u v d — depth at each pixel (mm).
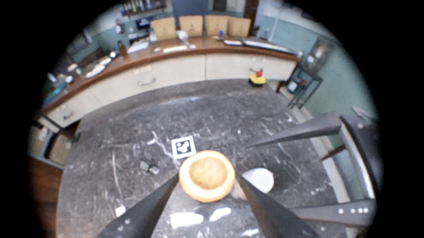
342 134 78
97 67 428
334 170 1114
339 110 919
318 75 1023
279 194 313
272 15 1111
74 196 294
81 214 270
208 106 465
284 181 330
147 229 60
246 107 467
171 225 281
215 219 289
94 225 261
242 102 481
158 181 332
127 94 573
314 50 772
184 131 408
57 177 774
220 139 394
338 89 832
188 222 286
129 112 464
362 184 53
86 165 350
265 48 492
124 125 430
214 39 546
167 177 338
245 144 386
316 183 322
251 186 104
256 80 499
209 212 297
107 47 1891
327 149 1242
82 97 445
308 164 354
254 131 411
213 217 292
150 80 548
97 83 427
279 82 773
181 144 385
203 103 473
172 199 311
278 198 308
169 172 345
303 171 343
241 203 306
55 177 747
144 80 535
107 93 508
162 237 266
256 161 360
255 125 424
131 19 1517
